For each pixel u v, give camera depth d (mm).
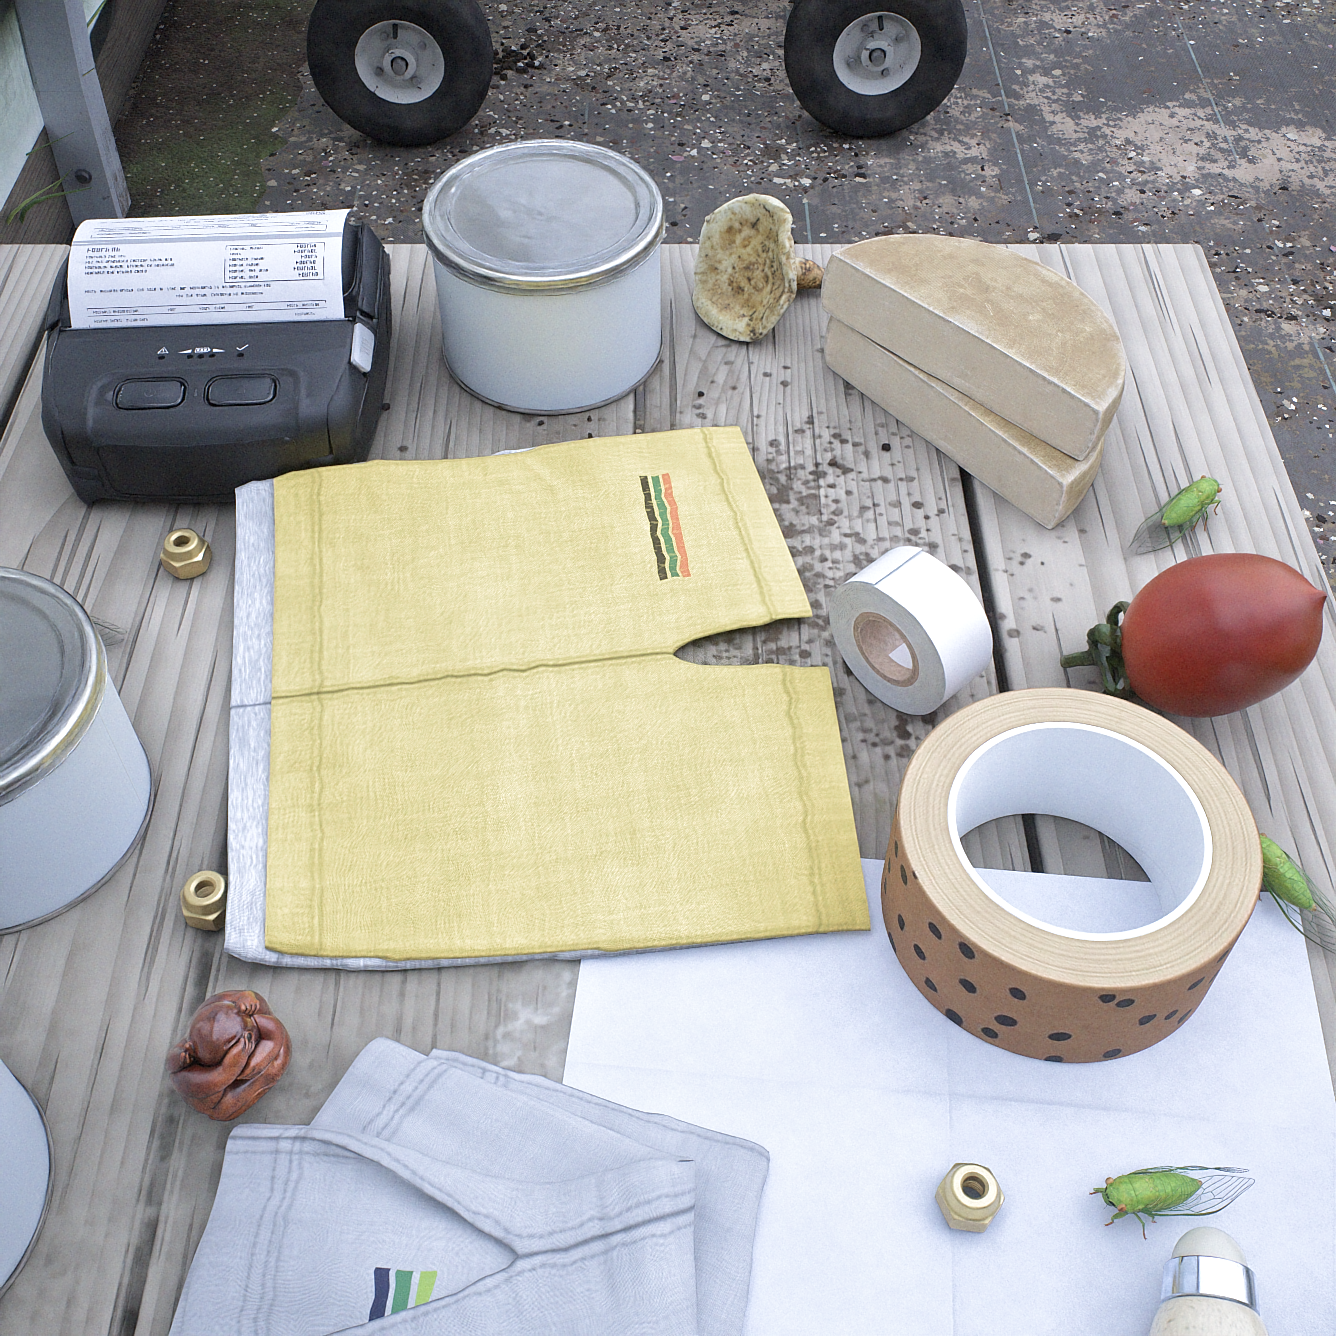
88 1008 489
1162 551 620
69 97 1876
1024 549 621
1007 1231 443
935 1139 461
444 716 556
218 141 2145
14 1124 429
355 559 606
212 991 493
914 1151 459
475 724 554
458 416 672
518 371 655
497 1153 449
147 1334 426
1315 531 1668
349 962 494
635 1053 479
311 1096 471
